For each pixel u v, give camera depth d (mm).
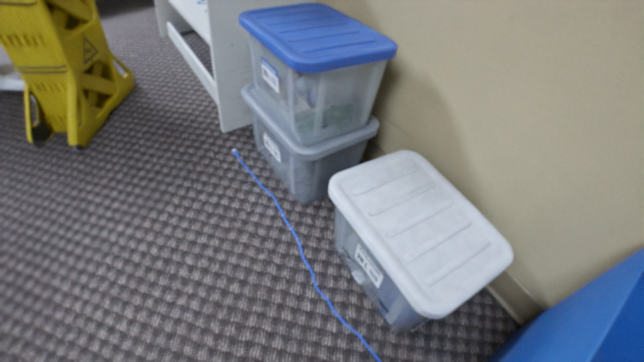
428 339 752
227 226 946
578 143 524
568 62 488
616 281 422
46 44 897
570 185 565
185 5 1277
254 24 769
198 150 1161
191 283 814
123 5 2384
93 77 1128
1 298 709
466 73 693
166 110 1322
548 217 633
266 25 777
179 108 1336
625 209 484
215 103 1373
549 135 573
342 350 727
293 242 926
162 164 1101
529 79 567
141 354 672
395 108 950
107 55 1182
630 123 438
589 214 546
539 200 642
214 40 960
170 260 853
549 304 690
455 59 703
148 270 825
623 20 400
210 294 798
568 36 471
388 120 998
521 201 685
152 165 1094
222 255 879
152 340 699
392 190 754
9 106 1312
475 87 688
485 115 693
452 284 595
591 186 527
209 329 736
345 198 722
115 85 1292
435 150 874
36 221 887
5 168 1031
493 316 796
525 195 671
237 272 848
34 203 934
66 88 1030
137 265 831
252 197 1028
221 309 774
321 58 644
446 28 687
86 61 1055
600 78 453
